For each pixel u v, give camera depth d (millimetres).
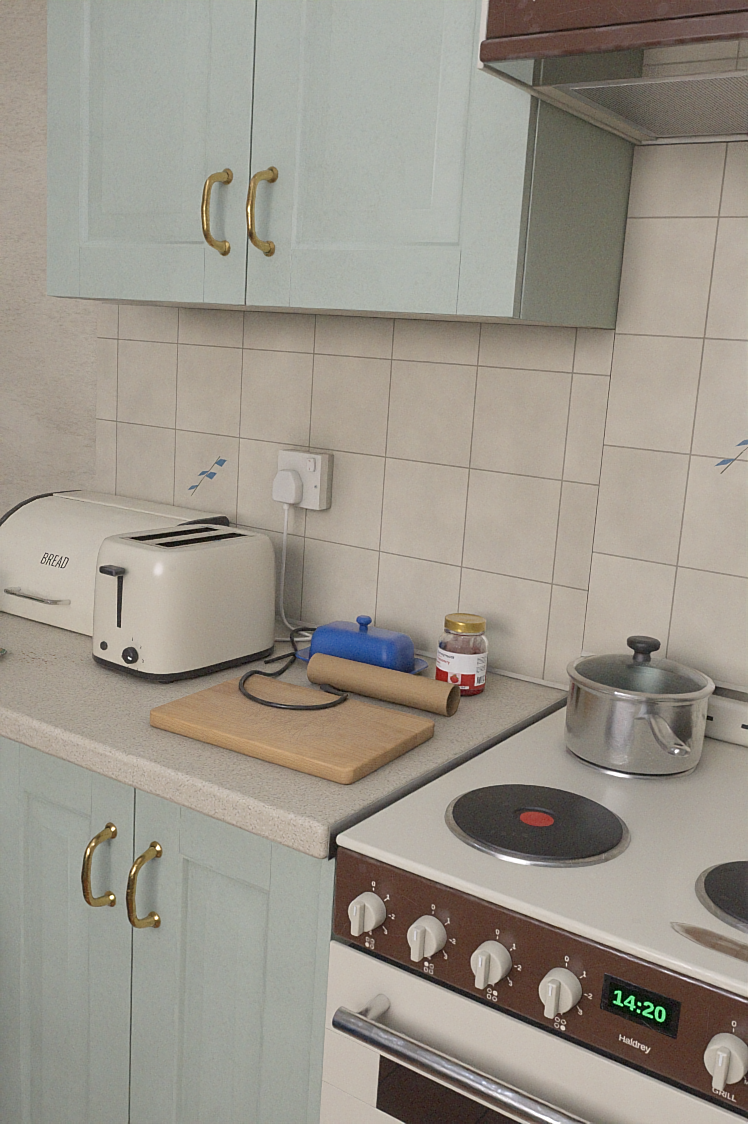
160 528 1680
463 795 1218
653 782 1309
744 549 1445
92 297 1639
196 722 1337
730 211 1398
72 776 1390
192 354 1945
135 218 1572
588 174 1358
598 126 1349
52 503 1929
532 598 1631
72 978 1451
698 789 1296
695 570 1486
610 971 967
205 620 1555
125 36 1534
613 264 1465
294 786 1217
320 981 1180
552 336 1558
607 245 1439
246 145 1439
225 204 1472
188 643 1538
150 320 1992
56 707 1417
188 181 1508
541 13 1057
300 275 1419
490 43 1069
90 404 2123
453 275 1294
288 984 1226
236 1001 1279
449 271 1296
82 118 1603
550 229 1298
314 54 1370
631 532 1530
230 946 1272
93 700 1451
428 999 1080
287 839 1150
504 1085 981
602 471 1542
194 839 1280
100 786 1362
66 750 1335
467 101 1263
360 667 1529
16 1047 1540
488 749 1406
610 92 1182
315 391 1804
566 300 1365
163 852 1313
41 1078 1520
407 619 1762
